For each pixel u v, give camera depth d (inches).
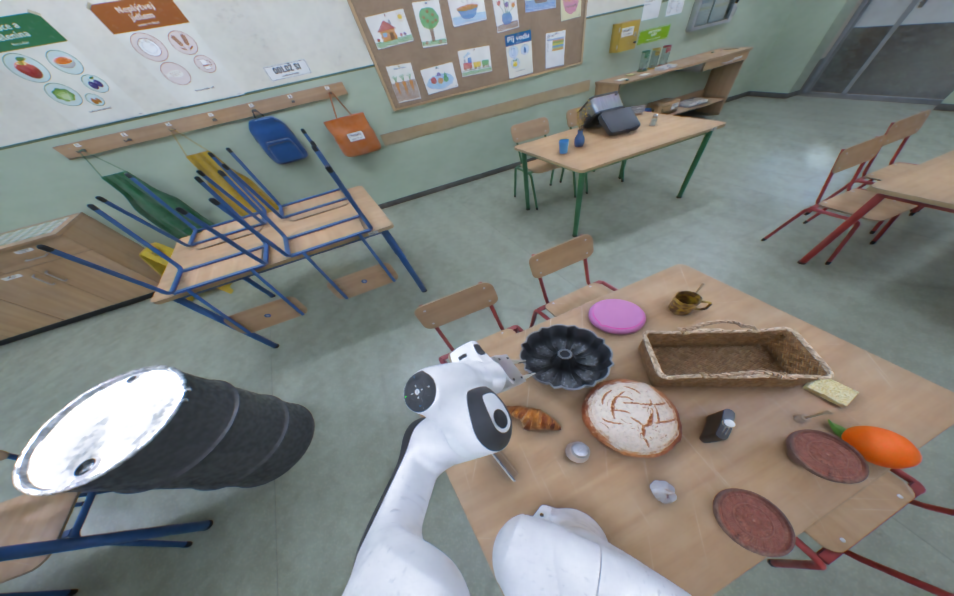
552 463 29.50
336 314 84.41
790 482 25.74
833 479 22.93
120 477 34.26
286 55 83.35
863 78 139.42
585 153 79.01
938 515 38.36
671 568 23.07
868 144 60.66
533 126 99.25
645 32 118.12
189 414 38.71
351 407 62.28
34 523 38.94
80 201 89.46
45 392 79.07
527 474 29.13
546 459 29.84
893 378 30.49
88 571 47.90
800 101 149.51
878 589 34.76
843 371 31.71
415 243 105.85
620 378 34.84
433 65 98.43
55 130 77.01
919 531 37.59
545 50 108.48
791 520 24.01
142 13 68.81
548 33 104.68
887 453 23.62
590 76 123.07
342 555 44.52
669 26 120.13
